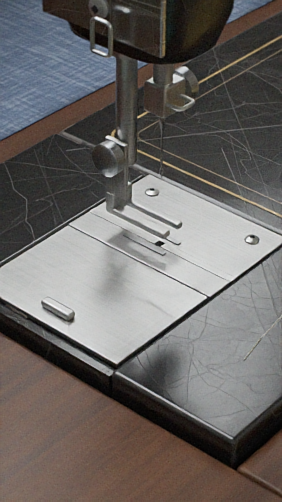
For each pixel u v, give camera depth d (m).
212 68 0.624
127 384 0.444
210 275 0.491
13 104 0.609
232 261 0.499
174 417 0.434
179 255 0.501
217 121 0.584
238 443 0.422
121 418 0.440
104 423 0.438
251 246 0.507
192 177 0.546
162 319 0.470
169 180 0.545
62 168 0.551
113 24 0.434
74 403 0.446
